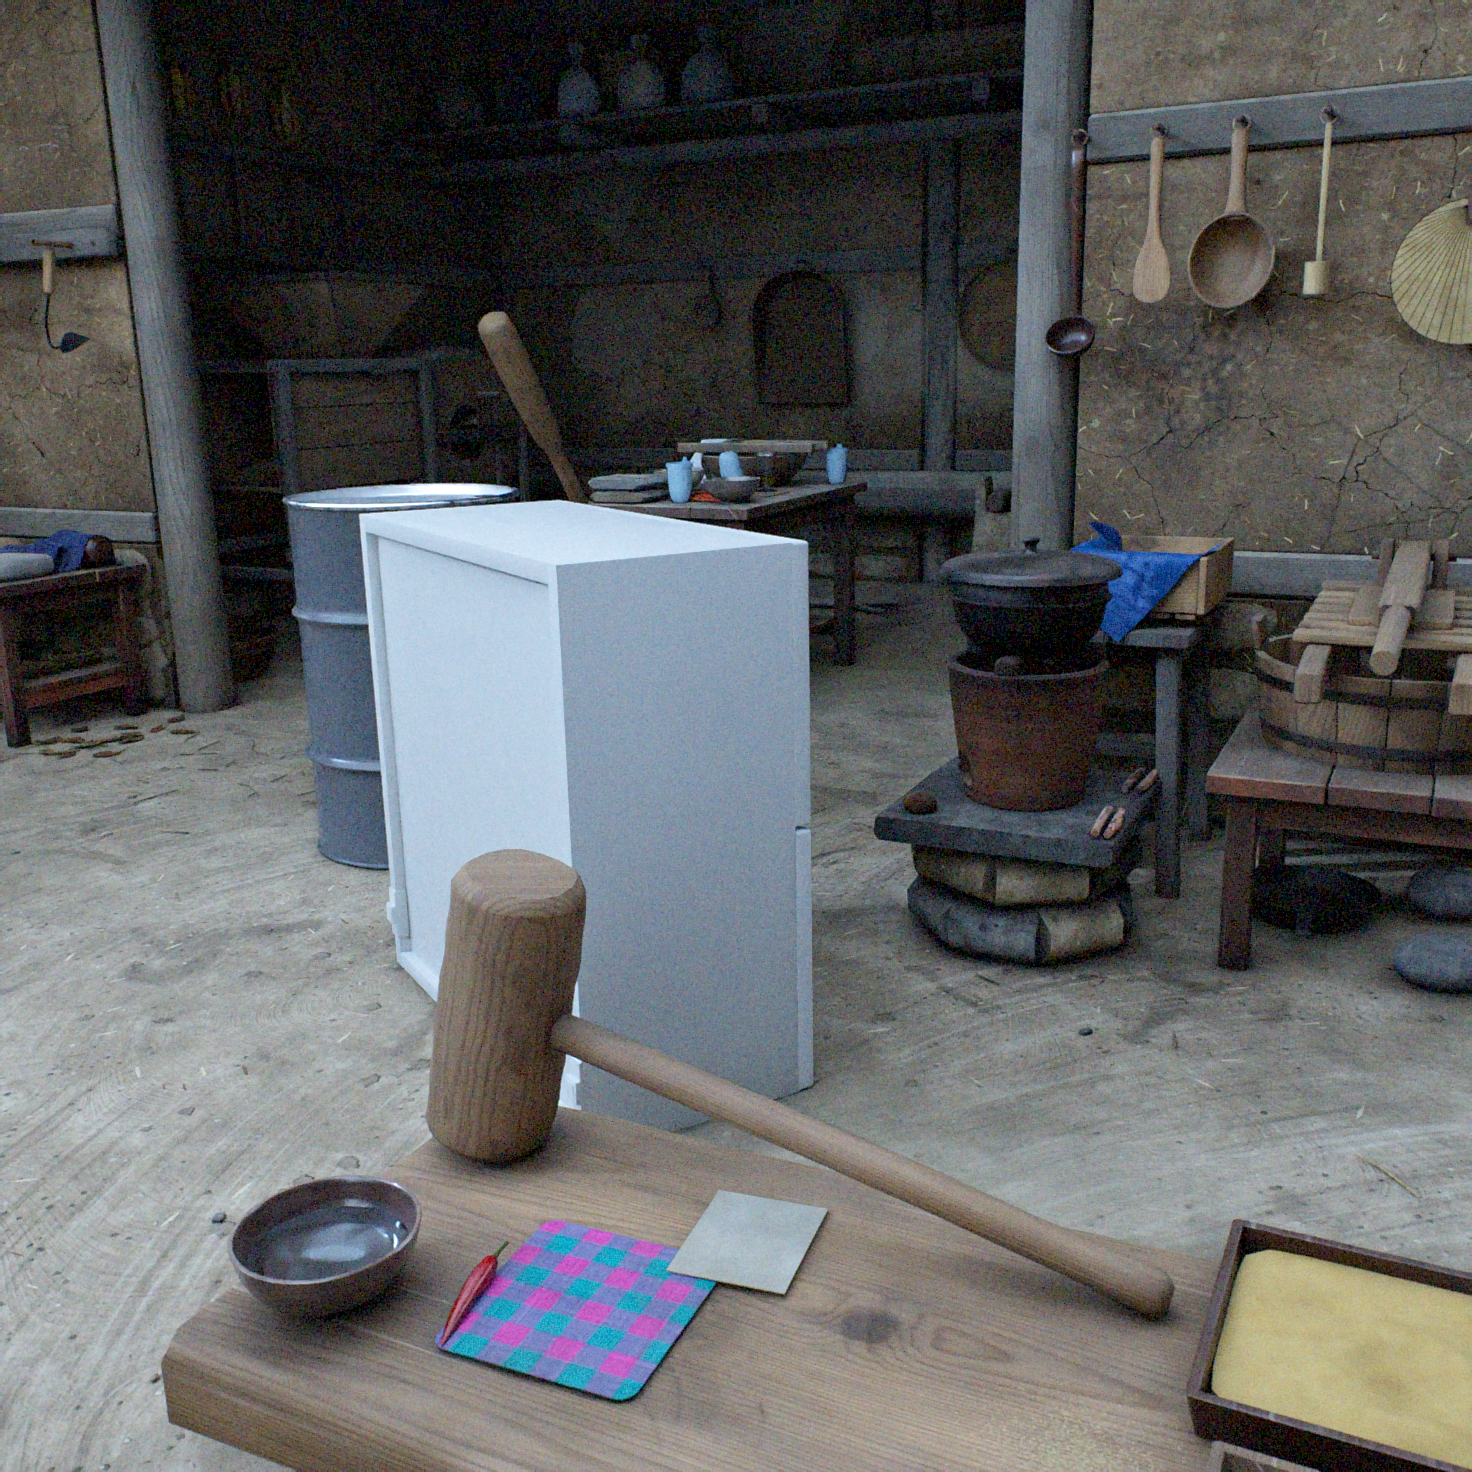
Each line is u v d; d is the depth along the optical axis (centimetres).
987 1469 106.7
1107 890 249.8
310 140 596.8
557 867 145.0
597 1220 138.5
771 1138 134.3
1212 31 276.0
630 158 596.9
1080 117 289.7
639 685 175.9
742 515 394.7
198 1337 123.6
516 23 678.6
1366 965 239.7
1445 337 264.1
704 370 677.9
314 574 285.4
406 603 222.2
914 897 255.8
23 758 388.2
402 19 638.2
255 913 273.5
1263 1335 115.8
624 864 179.9
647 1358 118.4
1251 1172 180.3
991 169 600.0
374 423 532.8
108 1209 178.0
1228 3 273.7
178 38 534.1
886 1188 130.0
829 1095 201.0
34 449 443.2
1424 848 291.0
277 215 584.2
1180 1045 213.4
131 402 421.1
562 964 141.3
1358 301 275.3
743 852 188.8
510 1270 130.3
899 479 597.8
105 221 407.5
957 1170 181.9
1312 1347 113.3
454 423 595.8
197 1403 122.1
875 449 649.9
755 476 451.6
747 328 663.6
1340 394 280.3
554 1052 145.7
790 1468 107.2
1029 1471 106.4
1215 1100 197.6
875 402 644.6
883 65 548.8
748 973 193.1
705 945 188.6
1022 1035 217.5
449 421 571.5
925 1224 136.6
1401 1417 106.1
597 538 191.8
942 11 592.1
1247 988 231.9
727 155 579.4
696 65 569.0
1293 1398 108.8
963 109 577.3
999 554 240.9
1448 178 264.6
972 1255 132.0
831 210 633.7
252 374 528.4
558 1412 113.5
